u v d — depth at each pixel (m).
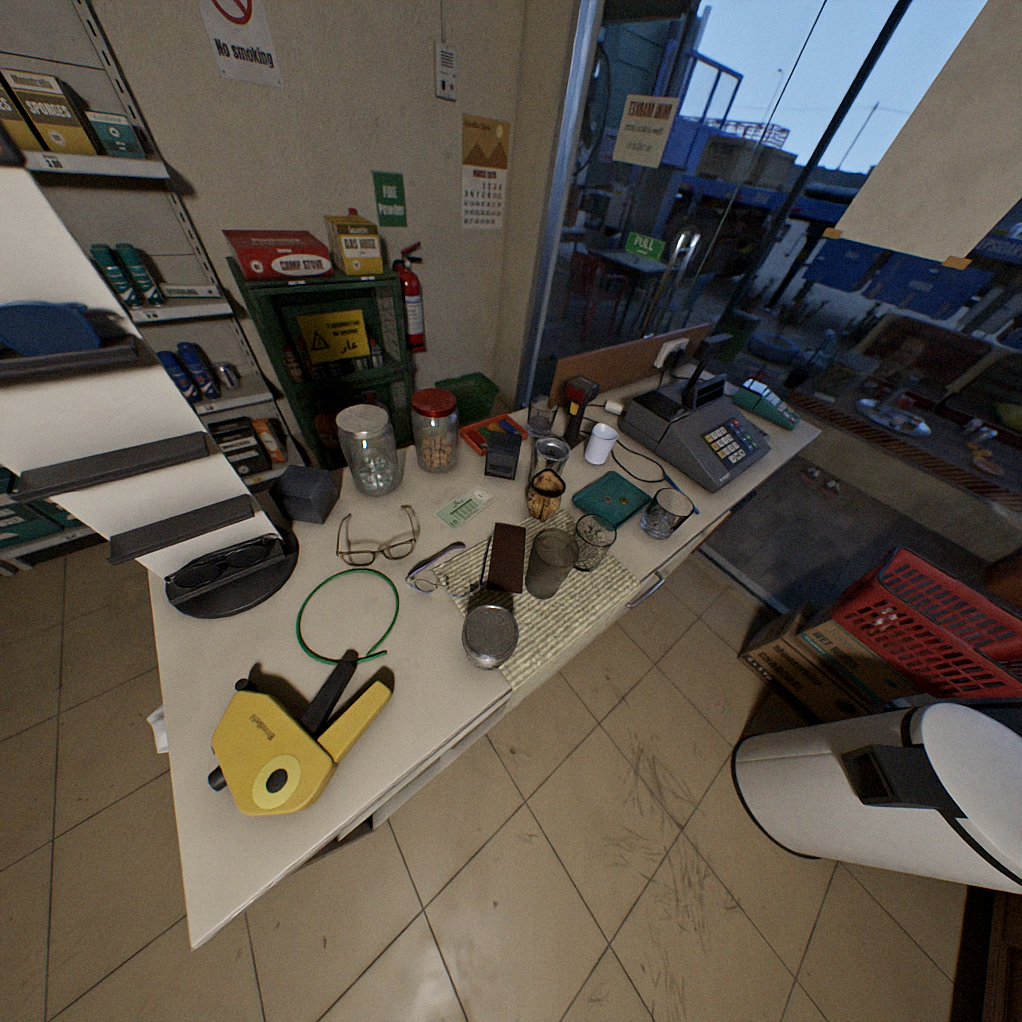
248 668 0.488
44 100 0.867
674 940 0.969
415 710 0.478
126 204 1.147
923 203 0.908
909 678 1.072
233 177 1.279
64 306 0.271
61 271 0.280
